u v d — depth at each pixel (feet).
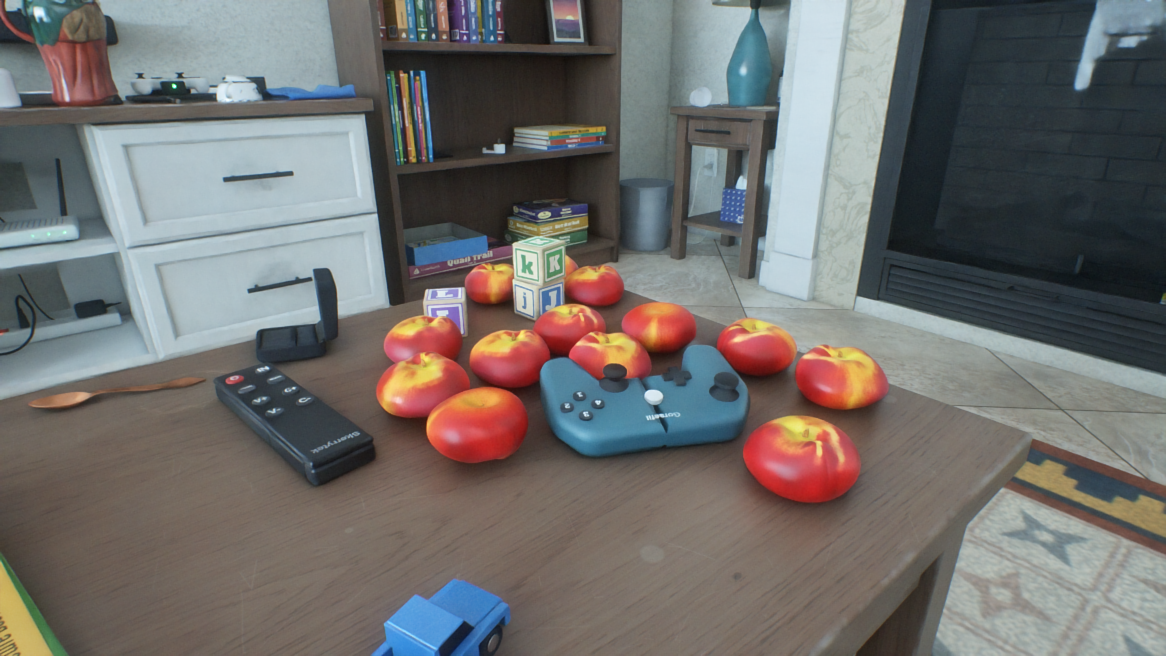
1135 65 4.311
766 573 1.073
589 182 8.094
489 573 1.076
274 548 1.136
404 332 1.784
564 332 1.839
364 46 5.607
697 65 8.767
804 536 1.158
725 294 6.942
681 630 0.964
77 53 4.065
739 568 1.084
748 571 1.077
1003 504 3.534
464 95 7.142
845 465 1.202
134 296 4.591
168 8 5.289
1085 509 3.490
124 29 5.147
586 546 1.136
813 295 6.739
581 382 1.501
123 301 5.511
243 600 1.024
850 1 5.685
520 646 0.939
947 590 1.660
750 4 7.169
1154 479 3.770
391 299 6.624
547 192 8.282
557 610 1.002
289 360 1.863
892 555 1.111
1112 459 3.966
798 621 0.979
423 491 1.288
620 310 2.261
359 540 1.154
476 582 1.058
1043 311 5.172
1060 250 4.901
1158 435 4.223
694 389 1.489
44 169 4.928
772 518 1.205
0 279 5.101
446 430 1.300
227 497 1.274
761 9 7.823
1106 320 4.847
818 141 6.177
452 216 7.486
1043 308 5.181
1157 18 4.172
